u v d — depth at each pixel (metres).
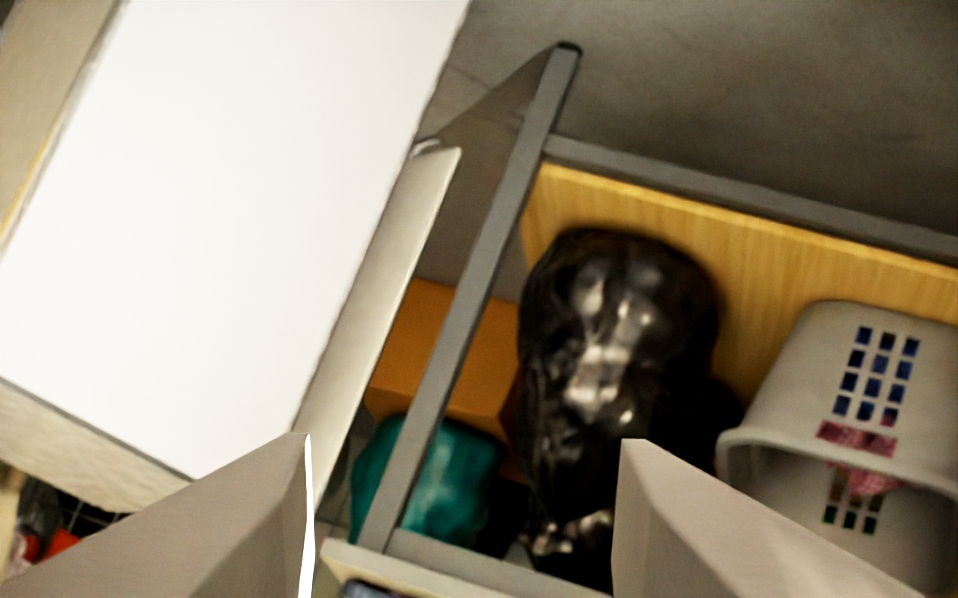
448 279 3.348
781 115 2.287
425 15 2.063
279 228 1.916
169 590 0.070
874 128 2.233
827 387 2.241
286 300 1.922
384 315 2.073
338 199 1.973
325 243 1.960
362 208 1.996
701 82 2.280
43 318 1.721
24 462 2.078
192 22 1.841
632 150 2.540
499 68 2.447
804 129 2.300
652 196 2.242
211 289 1.855
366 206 2.000
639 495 0.090
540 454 2.332
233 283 1.875
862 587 0.072
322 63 1.958
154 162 1.808
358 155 1.993
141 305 1.797
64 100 1.753
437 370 2.143
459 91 2.561
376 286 2.123
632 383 2.286
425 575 2.010
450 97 2.591
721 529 0.081
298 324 1.933
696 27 2.155
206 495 0.085
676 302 2.294
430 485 3.284
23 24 2.049
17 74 1.960
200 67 1.847
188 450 1.835
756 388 2.763
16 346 1.701
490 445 3.317
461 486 3.281
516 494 3.791
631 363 2.291
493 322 3.322
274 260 1.912
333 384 2.084
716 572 0.074
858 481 2.585
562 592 2.020
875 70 2.102
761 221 2.207
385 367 3.332
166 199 1.818
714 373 2.766
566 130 2.556
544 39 2.322
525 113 2.551
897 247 2.151
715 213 2.220
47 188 1.725
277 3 1.916
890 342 2.349
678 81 2.299
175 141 1.826
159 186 1.812
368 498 3.352
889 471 2.145
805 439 2.184
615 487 2.349
